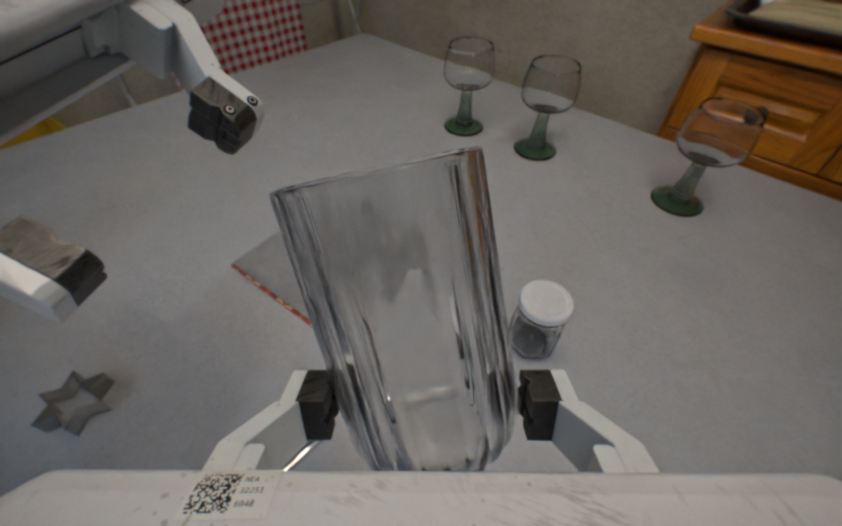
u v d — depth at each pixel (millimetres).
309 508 83
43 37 100
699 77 772
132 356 416
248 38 1194
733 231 557
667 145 711
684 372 409
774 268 509
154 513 83
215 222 560
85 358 414
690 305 468
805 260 520
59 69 121
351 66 940
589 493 84
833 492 83
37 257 86
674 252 527
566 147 703
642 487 86
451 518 80
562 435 123
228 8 1113
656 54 1126
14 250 84
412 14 1610
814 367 414
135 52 131
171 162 660
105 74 128
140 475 91
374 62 957
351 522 80
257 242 533
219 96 124
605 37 1188
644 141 719
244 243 532
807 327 448
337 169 651
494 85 875
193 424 369
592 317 455
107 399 384
